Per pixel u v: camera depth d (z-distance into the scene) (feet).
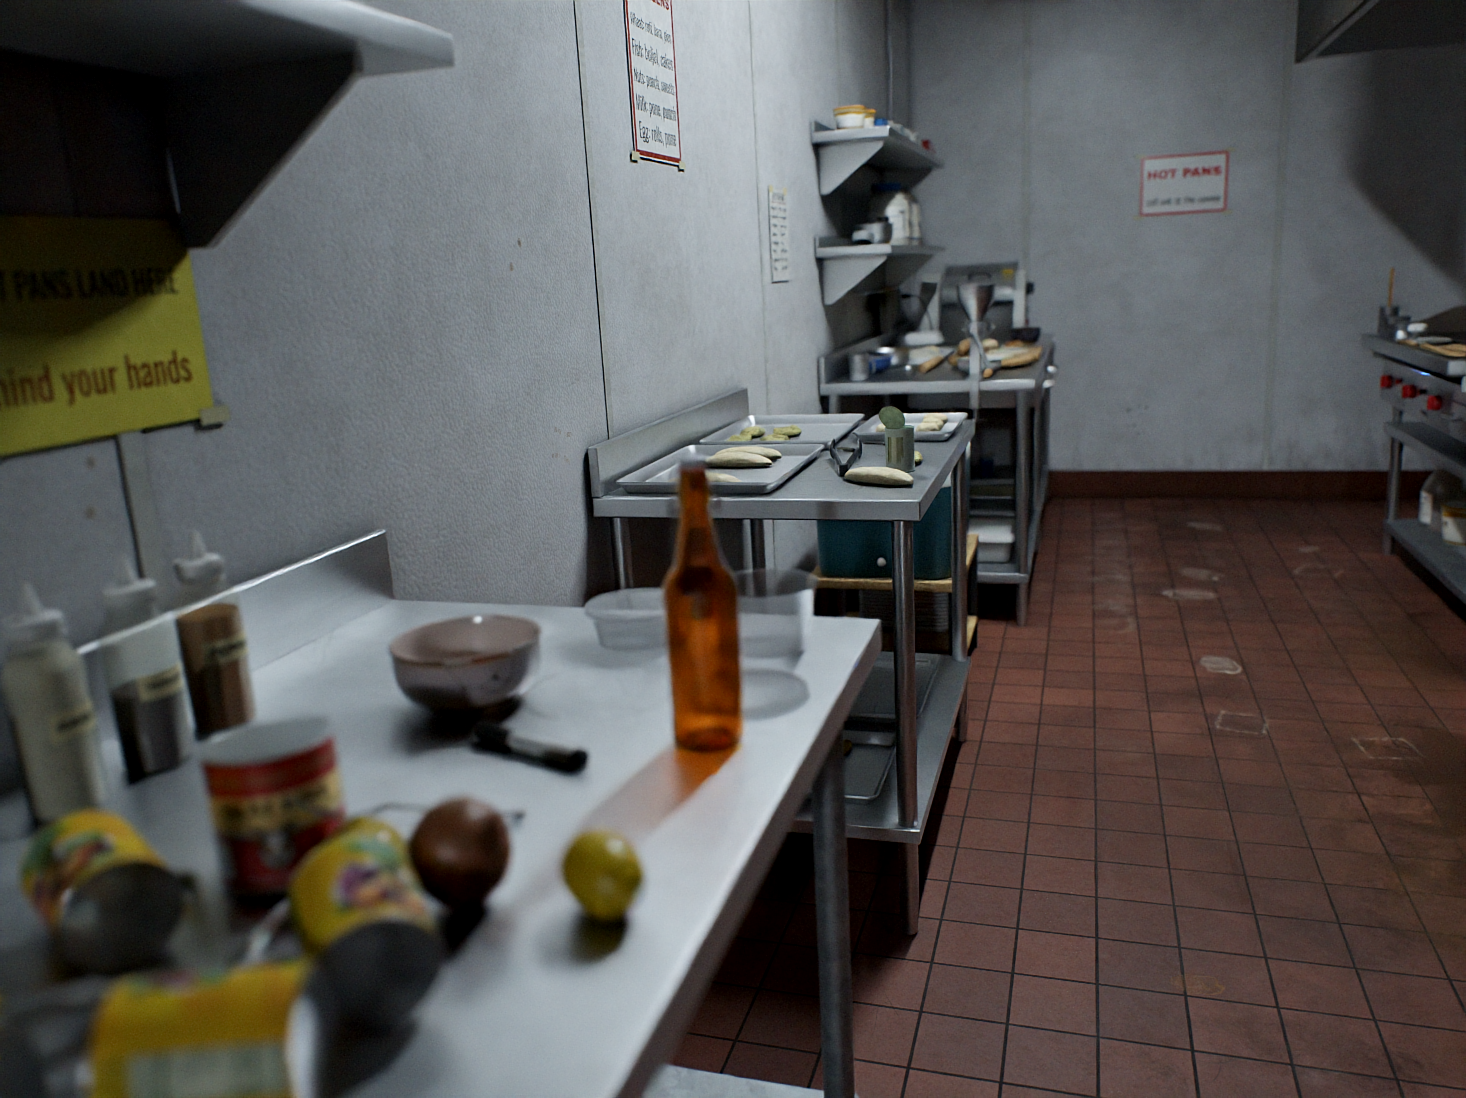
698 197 9.264
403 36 3.668
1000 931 7.461
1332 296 18.516
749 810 2.969
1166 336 19.403
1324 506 18.729
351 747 3.525
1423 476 18.731
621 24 7.692
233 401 4.257
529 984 2.286
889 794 7.746
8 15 2.940
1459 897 7.552
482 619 4.052
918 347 17.541
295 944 2.473
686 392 9.069
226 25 3.179
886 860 8.425
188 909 2.640
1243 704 10.900
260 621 4.333
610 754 3.366
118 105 3.731
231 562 4.262
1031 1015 6.621
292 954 2.436
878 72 16.940
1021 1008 6.688
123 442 3.763
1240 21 17.993
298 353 4.603
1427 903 7.505
